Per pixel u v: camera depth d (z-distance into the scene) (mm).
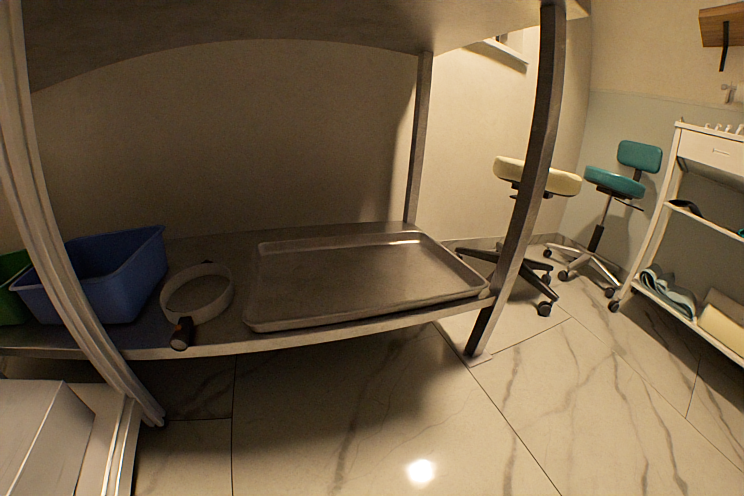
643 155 746
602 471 280
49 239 165
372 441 426
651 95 636
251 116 688
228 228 839
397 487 340
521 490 303
